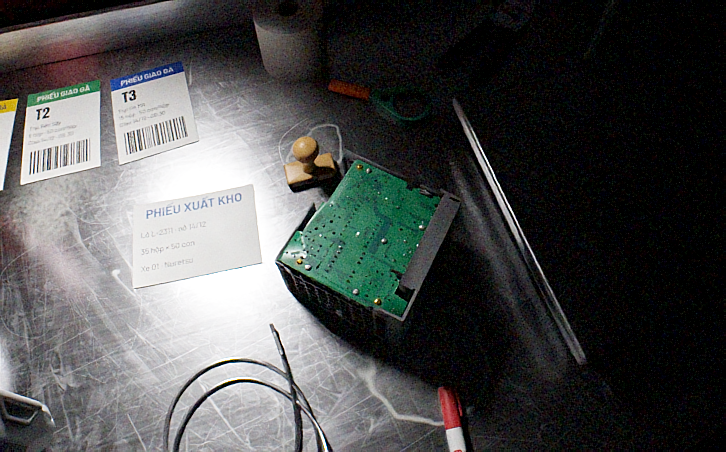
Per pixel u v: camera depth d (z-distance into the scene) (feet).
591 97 2.462
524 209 2.041
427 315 1.943
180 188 2.153
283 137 2.395
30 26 2.301
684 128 2.397
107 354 1.663
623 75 2.578
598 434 1.705
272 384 1.689
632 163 2.239
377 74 2.712
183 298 1.852
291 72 2.564
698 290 1.877
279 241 2.065
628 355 1.910
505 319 1.966
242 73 2.607
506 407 1.745
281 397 1.675
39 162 2.110
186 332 1.770
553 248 1.943
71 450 1.429
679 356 1.919
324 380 1.736
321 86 2.617
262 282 1.943
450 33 2.967
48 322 1.691
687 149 2.318
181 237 2.007
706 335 1.984
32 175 2.064
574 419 1.736
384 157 2.394
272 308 1.882
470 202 2.293
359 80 2.672
